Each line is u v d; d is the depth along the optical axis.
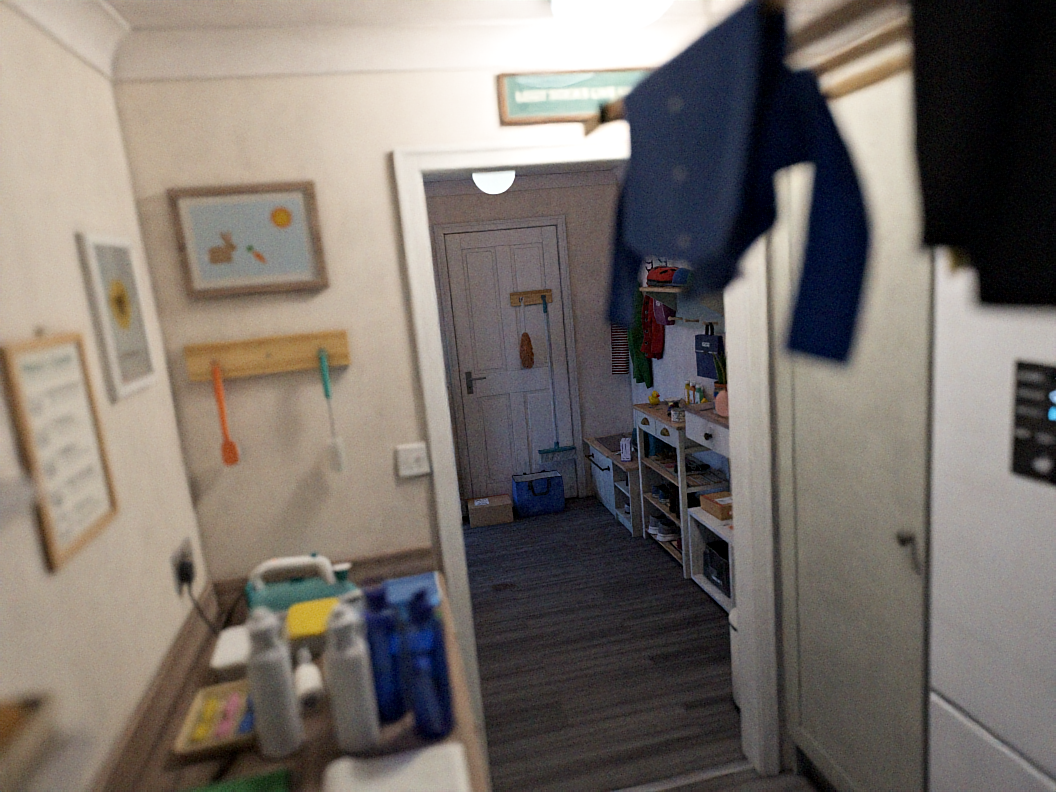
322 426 1.896
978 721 1.513
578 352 5.127
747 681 2.389
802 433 2.044
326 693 1.484
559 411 5.178
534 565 4.197
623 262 1.171
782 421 2.126
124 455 1.445
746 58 0.708
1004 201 0.614
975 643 1.489
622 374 5.225
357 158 1.800
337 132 1.780
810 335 0.668
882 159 1.595
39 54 1.306
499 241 4.879
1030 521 1.320
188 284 1.751
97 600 1.244
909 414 1.600
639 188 1.031
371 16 1.635
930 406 1.550
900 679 1.751
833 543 1.965
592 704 2.843
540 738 2.669
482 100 1.838
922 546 1.615
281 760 1.290
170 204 1.712
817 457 1.986
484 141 1.857
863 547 1.837
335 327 1.859
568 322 5.062
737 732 2.606
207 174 1.737
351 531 1.961
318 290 1.835
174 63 1.671
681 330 4.238
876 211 1.633
